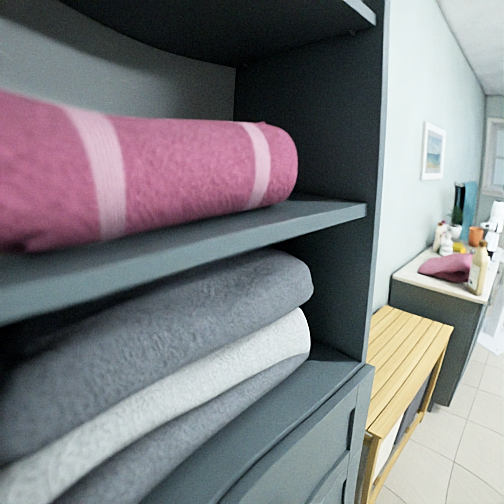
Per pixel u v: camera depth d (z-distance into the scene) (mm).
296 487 351
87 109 333
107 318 208
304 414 350
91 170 140
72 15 318
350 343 473
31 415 161
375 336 1163
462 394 1608
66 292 129
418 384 881
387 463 1163
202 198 222
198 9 280
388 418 739
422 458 1184
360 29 335
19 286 118
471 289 1248
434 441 1278
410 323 1263
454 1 1342
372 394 840
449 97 1816
